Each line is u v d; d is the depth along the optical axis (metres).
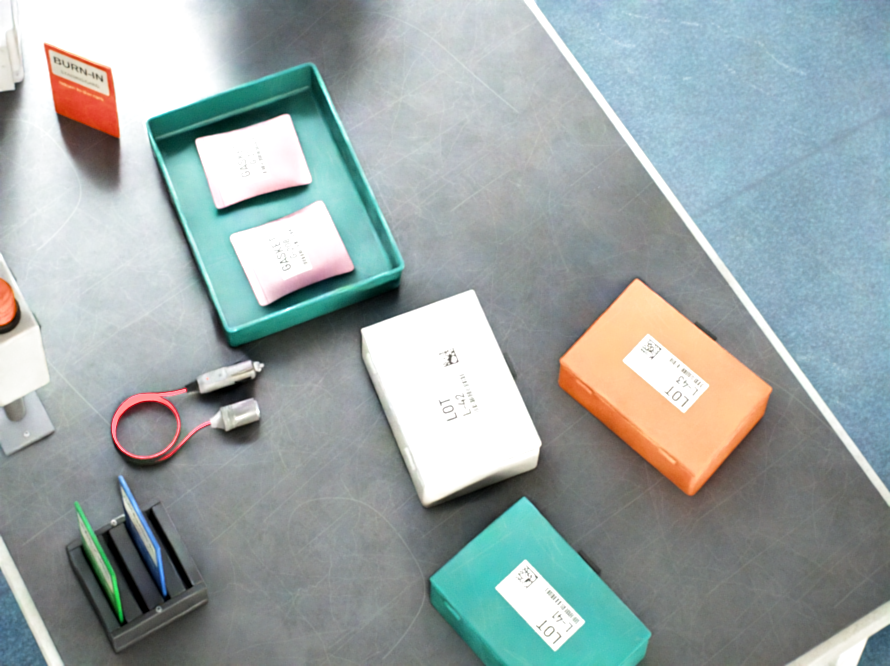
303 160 2.610
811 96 3.791
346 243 2.561
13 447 2.406
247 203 2.586
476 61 2.712
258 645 2.300
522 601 2.280
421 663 2.296
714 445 2.383
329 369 2.477
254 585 2.336
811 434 2.452
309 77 2.665
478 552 2.308
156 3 2.744
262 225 2.560
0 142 2.626
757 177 3.698
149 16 2.733
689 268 2.563
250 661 2.291
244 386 2.462
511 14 2.752
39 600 2.319
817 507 2.405
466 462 2.363
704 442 2.385
